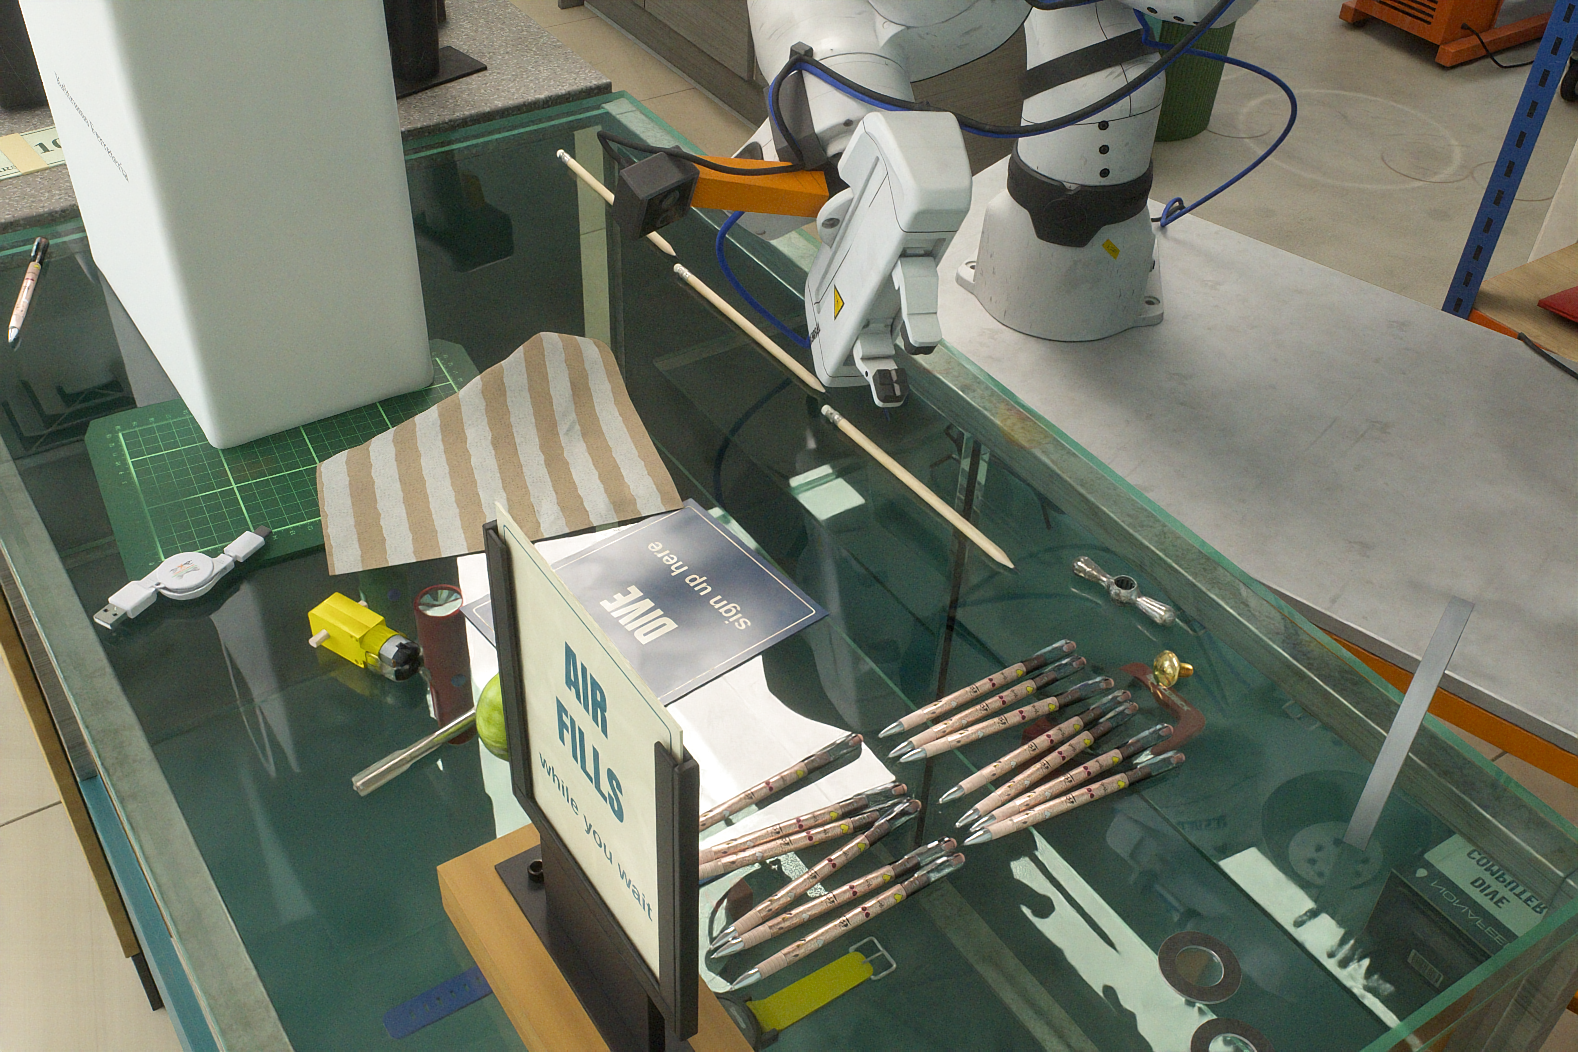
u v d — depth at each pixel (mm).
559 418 983
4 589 1277
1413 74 3783
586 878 617
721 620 862
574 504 933
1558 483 1223
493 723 746
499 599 578
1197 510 1178
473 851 700
